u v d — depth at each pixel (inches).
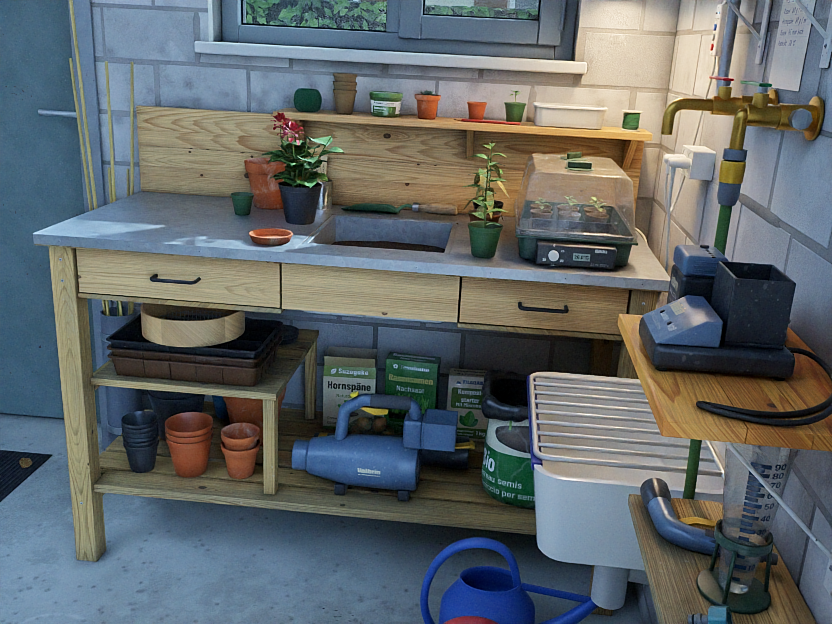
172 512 93.17
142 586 80.64
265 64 90.17
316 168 87.96
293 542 88.79
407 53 86.90
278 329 83.83
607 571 62.65
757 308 38.20
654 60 86.11
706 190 67.77
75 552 85.32
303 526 91.77
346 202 92.18
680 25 83.16
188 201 90.07
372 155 90.32
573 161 72.92
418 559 86.98
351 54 87.40
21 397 112.94
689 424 33.69
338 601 79.89
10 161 102.95
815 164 44.83
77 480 81.19
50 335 109.67
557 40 89.52
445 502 81.56
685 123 77.33
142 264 74.10
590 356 94.06
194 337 77.41
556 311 70.03
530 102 88.57
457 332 97.32
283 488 82.57
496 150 88.83
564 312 70.03
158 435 84.50
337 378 93.60
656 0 84.38
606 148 87.63
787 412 34.58
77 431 79.52
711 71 69.12
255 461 84.61
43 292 107.88
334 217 86.40
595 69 86.95
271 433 79.29
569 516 53.13
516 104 84.63
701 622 38.53
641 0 84.52
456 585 71.37
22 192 104.02
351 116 84.89
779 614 40.42
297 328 92.16
